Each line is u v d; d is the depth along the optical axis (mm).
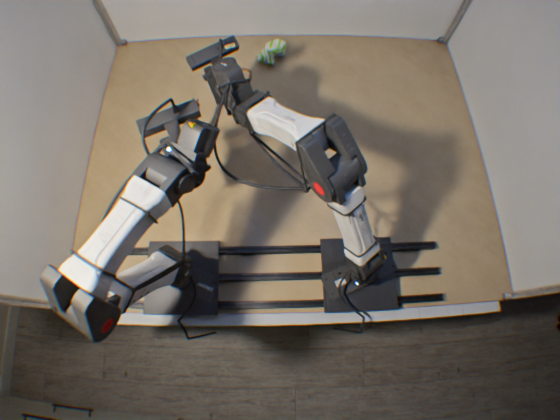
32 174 710
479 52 958
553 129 687
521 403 1506
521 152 807
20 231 666
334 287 815
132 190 474
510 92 833
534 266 763
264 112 620
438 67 1110
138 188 477
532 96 748
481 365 1582
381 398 1536
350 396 1541
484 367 1578
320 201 931
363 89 1067
